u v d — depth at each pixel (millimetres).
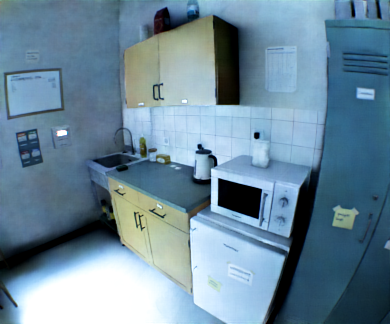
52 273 1531
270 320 1141
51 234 1898
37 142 1647
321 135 1033
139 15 1782
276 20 1007
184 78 1241
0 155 1390
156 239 1445
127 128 2161
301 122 1097
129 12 1876
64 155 1932
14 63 1313
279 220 815
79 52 1803
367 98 523
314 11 838
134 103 1667
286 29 989
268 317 1080
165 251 1407
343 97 584
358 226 632
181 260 1299
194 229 1062
